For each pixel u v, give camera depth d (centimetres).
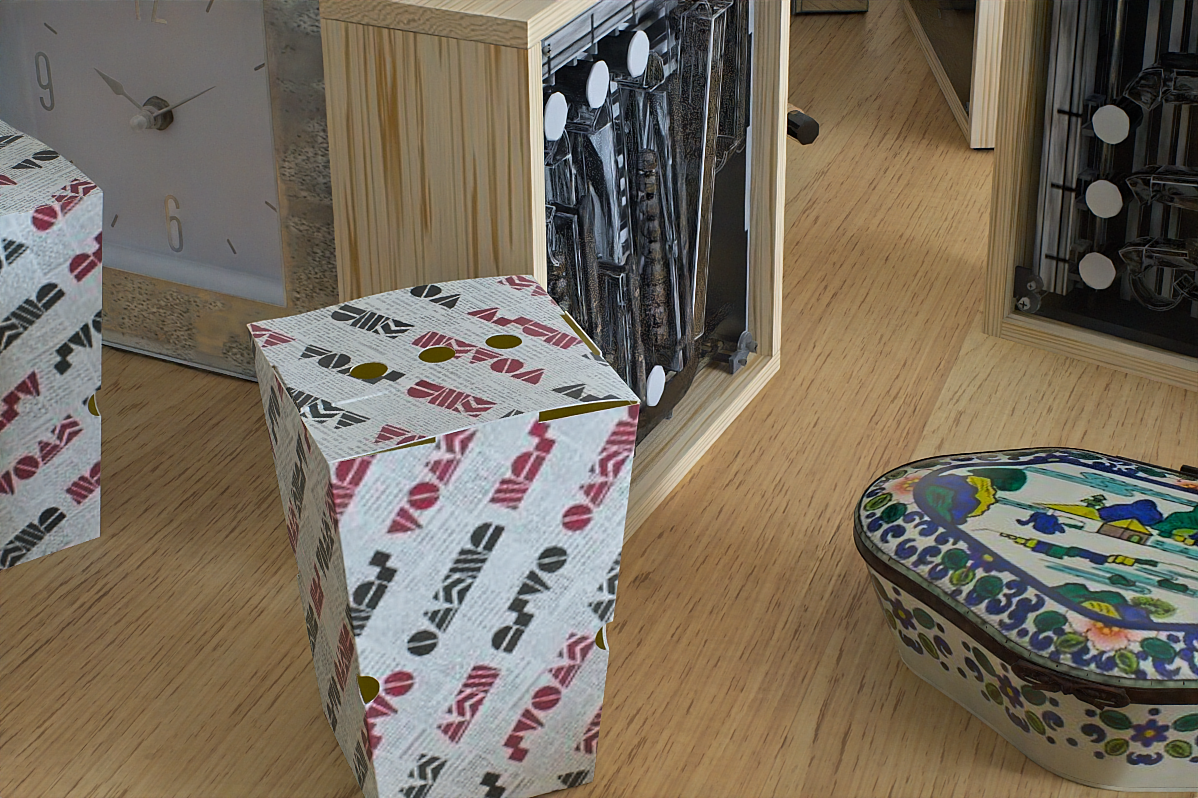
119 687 87.1
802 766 82.5
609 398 73.7
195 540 96.1
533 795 81.0
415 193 83.5
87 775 82.4
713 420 102.5
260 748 83.7
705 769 82.4
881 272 117.9
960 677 83.8
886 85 140.8
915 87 140.5
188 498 99.1
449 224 83.5
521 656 77.5
